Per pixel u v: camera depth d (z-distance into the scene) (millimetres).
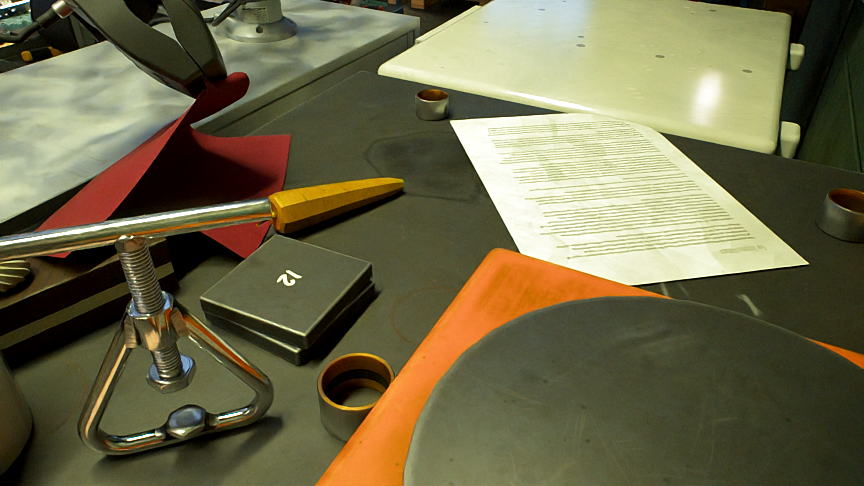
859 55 1088
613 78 820
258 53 891
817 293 446
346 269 418
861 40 1112
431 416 237
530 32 979
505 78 812
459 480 215
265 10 926
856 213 486
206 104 476
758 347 271
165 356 295
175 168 573
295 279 408
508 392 247
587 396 246
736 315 288
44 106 724
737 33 997
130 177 420
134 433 325
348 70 919
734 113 733
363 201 517
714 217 522
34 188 573
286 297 393
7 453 311
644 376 256
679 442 229
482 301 315
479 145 625
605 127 667
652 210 529
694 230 505
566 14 1069
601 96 768
